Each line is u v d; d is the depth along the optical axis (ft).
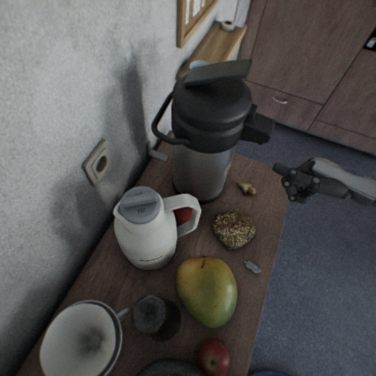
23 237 1.356
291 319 4.567
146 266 1.877
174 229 1.707
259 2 4.685
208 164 1.844
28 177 1.234
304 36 4.836
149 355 1.774
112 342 1.491
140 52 1.784
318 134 6.467
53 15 1.042
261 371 3.999
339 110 5.733
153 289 1.999
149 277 2.044
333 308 4.704
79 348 1.634
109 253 2.123
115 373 1.712
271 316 4.574
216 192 2.311
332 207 5.817
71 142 1.443
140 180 2.504
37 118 1.155
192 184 2.112
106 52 1.438
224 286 1.694
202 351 1.662
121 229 1.569
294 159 6.475
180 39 2.259
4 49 0.910
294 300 4.737
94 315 1.610
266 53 5.368
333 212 5.751
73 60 1.229
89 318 1.634
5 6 0.865
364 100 5.342
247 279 2.080
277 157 6.474
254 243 2.242
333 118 5.948
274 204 2.455
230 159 1.948
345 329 4.537
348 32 4.522
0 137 1.018
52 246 1.643
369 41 4.504
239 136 1.701
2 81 0.944
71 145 1.453
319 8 4.412
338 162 6.514
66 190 1.566
